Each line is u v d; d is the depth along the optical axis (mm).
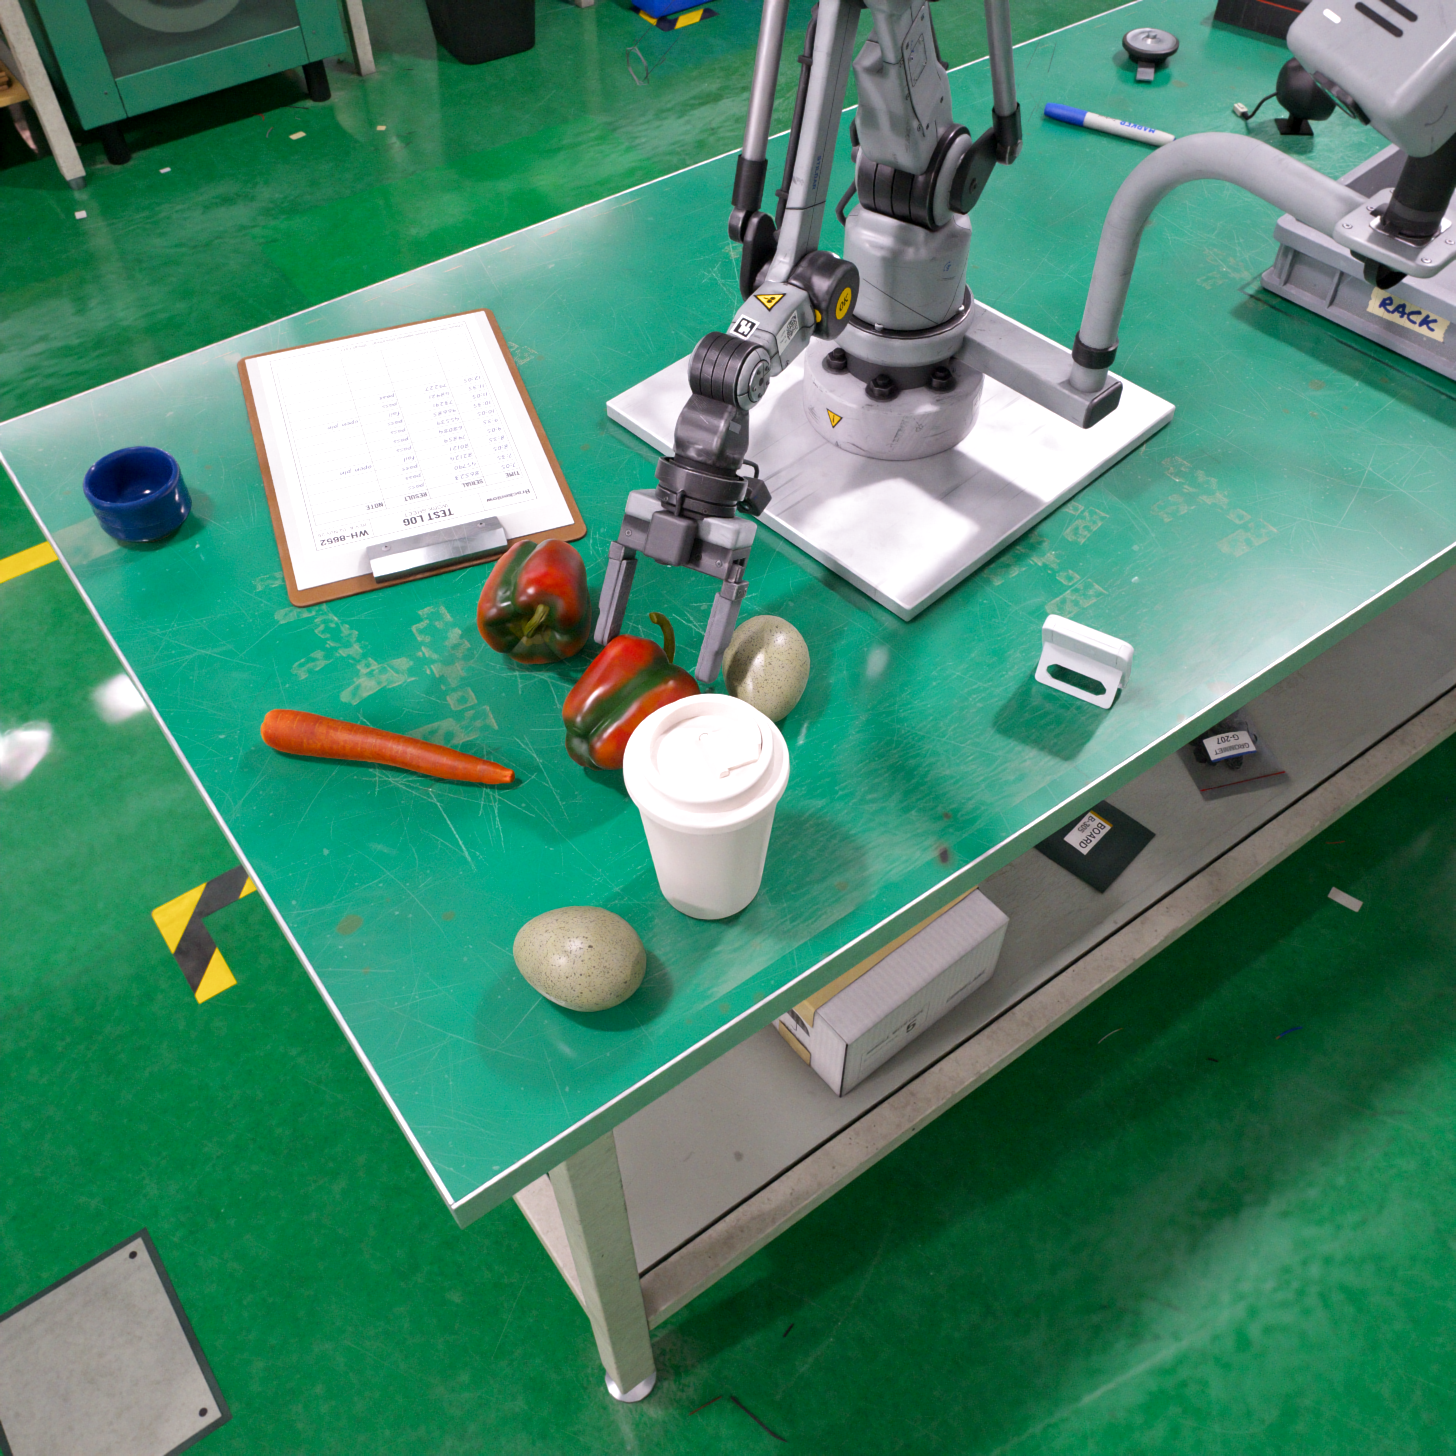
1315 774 1646
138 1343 1426
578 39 3279
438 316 1239
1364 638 1786
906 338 1023
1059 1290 1461
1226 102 1488
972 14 3363
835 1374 1409
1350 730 1689
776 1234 1329
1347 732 1687
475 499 1078
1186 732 951
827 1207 1517
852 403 1062
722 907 829
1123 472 1105
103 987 1688
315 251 2708
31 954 1717
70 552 1047
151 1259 1481
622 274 1281
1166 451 1121
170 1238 1496
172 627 998
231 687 961
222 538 1057
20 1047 1637
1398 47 629
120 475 1058
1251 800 1622
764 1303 1453
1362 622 1033
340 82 3145
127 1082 1609
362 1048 789
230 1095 1599
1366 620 1036
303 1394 1397
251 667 973
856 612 1007
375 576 1014
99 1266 1475
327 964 823
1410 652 1770
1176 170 841
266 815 892
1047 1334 1433
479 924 841
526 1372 1410
